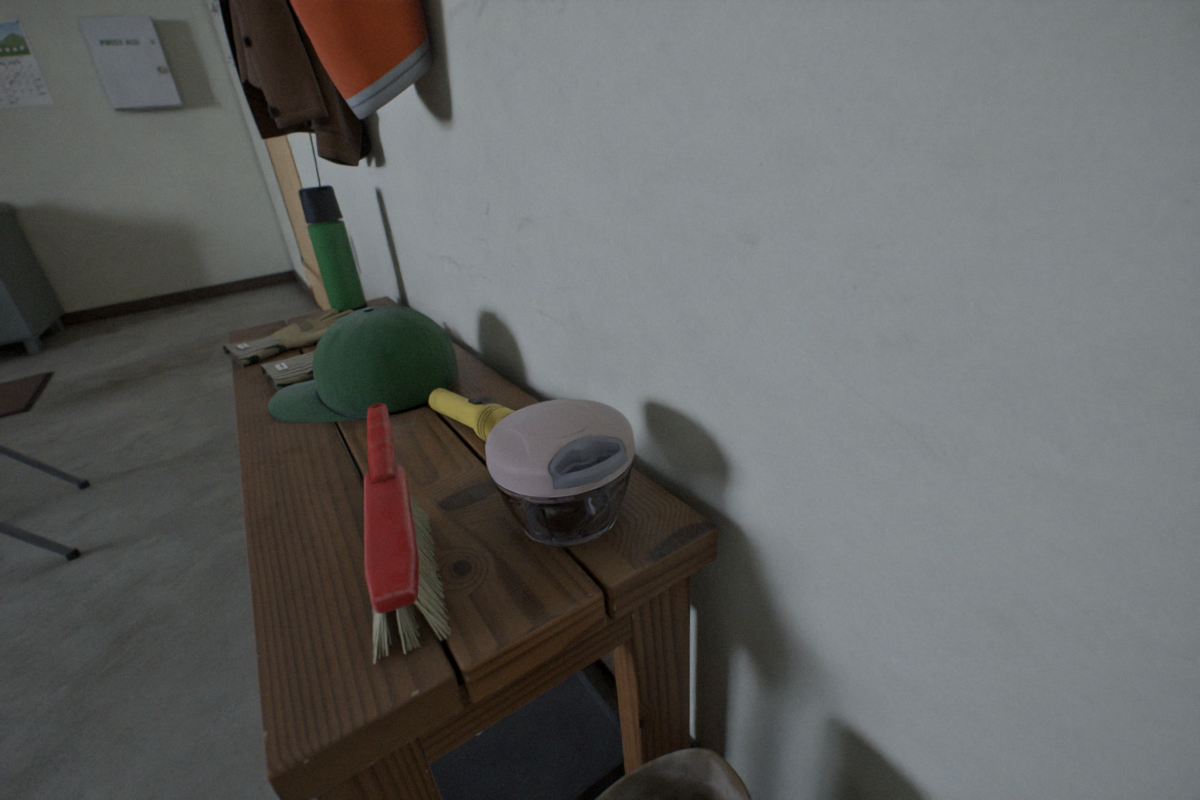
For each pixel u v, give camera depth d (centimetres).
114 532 134.4
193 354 265.7
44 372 263.0
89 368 261.7
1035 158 21.9
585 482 39.8
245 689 89.7
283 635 38.9
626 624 46.4
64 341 314.8
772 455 40.1
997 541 28.0
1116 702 25.5
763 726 52.8
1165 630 23.0
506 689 41.0
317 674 35.7
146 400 215.1
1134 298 20.7
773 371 37.5
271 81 90.9
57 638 103.9
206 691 90.0
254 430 70.5
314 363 70.7
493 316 80.1
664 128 38.9
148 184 348.3
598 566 42.3
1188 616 22.2
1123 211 20.2
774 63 30.2
